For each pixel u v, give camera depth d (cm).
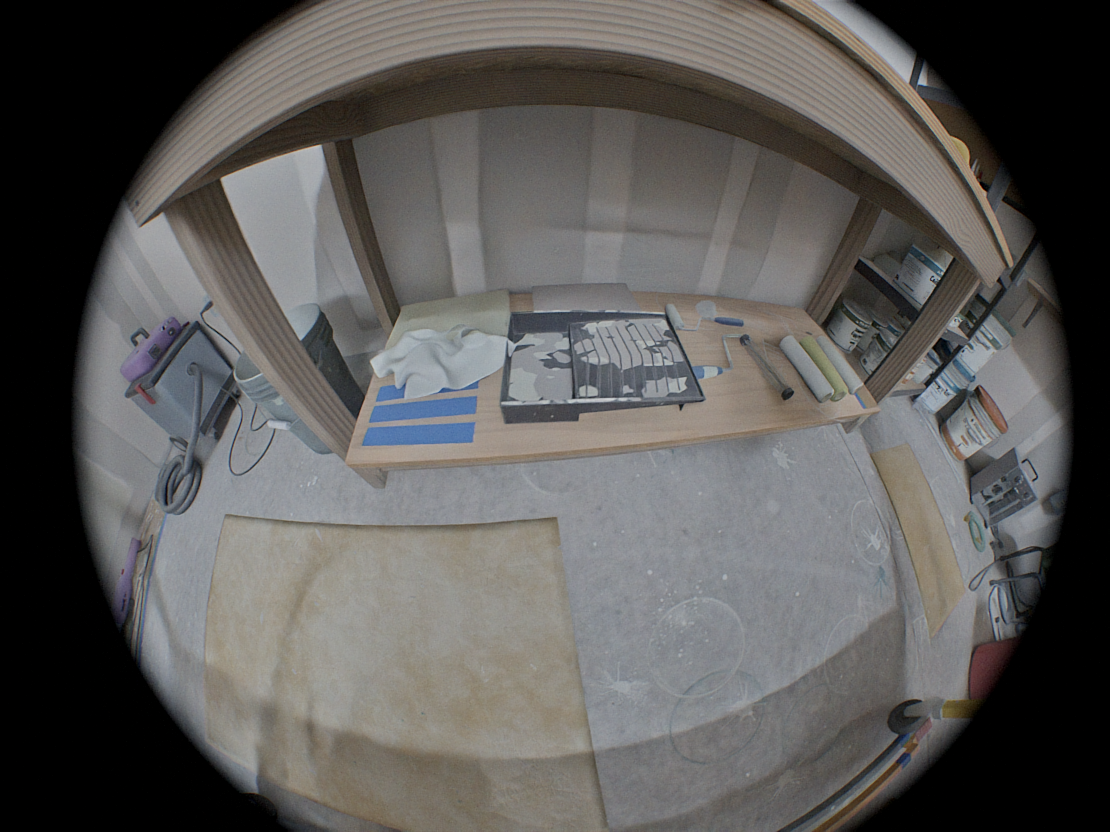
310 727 26.6
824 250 79.1
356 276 72.5
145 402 36.7
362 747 27.9
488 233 72.7
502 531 64.3
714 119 45.1
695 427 60.5
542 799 26.9
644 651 49.1
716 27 7.7
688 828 19.8
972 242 15.7
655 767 31.9
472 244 74.4
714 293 97.5
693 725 37.6
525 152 55.3
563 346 73.0
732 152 55.1
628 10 7.5
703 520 67.2
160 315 43.1
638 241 80.1
